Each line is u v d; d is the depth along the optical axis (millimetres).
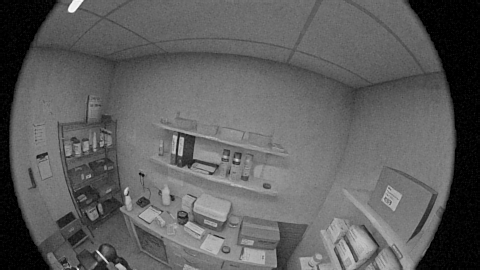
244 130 1248
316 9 335
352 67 659
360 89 895
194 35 839
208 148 1333
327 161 1154
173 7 478
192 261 931
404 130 376
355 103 986
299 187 1241
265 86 1155
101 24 425
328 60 741
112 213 1592
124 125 1499
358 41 384
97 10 257
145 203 1157
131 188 1660
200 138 1331
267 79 1141
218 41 916
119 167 1646
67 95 763
